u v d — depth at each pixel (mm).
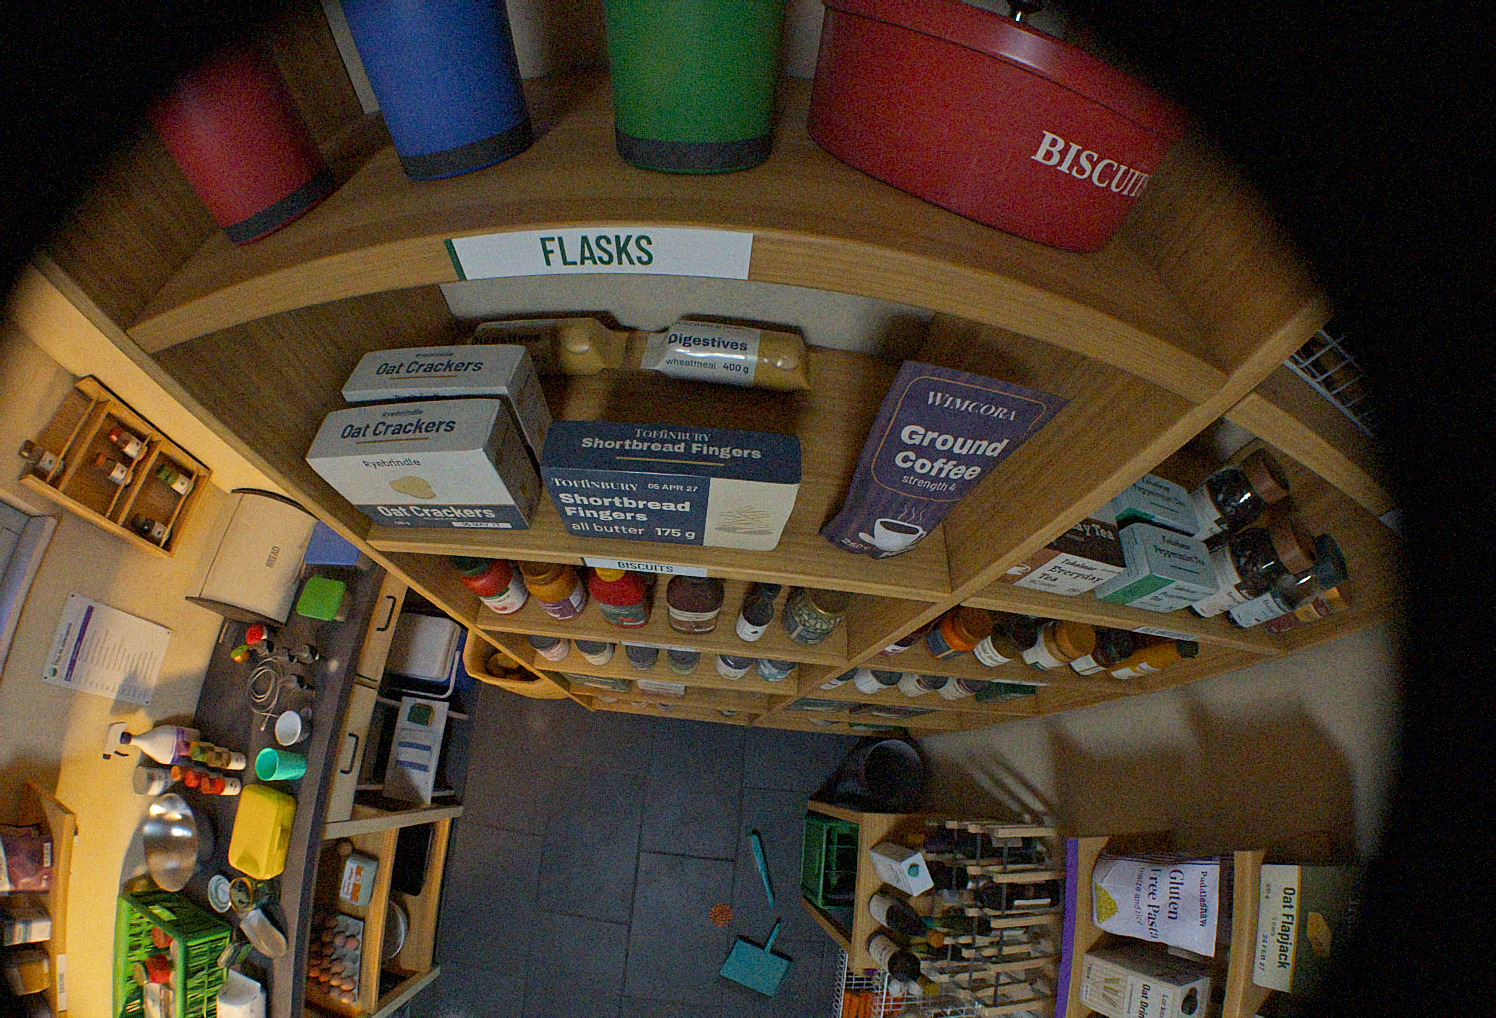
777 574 421
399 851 1575
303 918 823
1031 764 1012
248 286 151
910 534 359
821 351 519
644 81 117
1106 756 771
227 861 836
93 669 656
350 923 1147
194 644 951
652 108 126
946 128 117
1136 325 129
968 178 131
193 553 921
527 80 246
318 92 204
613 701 1678
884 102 124
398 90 118
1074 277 138
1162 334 130
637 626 704
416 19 90
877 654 700
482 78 126
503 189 155
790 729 1713
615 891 1627
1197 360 127
